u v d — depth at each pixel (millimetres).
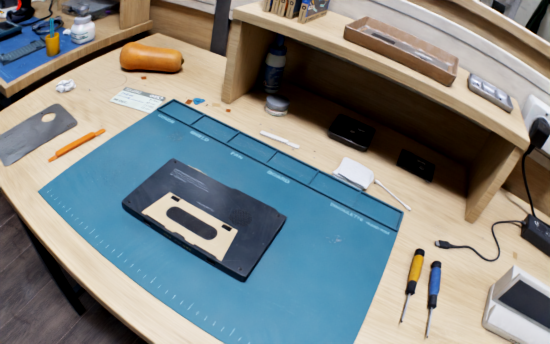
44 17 761
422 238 465
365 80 664
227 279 362
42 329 822
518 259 462
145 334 294
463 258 448
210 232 388
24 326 803
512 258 462
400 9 543
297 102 672
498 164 455
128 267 344
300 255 405
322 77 705
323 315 350
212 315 326
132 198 398
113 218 386
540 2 3495
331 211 469
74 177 417
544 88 469
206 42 792
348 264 408
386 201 509
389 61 455
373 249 432
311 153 560
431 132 652
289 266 391
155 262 357
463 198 553
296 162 532
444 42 536
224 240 383
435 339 342
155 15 817
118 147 479
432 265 421
